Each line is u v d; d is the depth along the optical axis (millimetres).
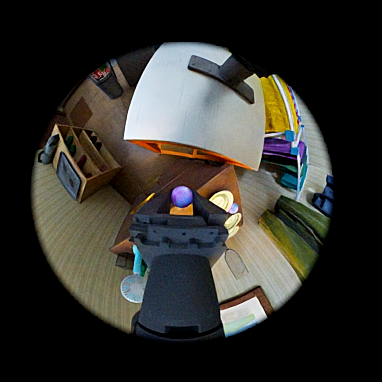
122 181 852
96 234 353
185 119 106
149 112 88
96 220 417
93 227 360
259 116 106
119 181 841
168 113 96
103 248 337
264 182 421
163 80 55
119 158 726
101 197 579
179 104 90
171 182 403
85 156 314
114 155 691
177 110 95
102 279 164
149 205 74
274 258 134
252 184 493
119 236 326
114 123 516
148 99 74
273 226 165
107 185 730
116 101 371
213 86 70
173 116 100
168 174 596
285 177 238
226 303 101
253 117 109
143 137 107
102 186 621
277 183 330
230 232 339
